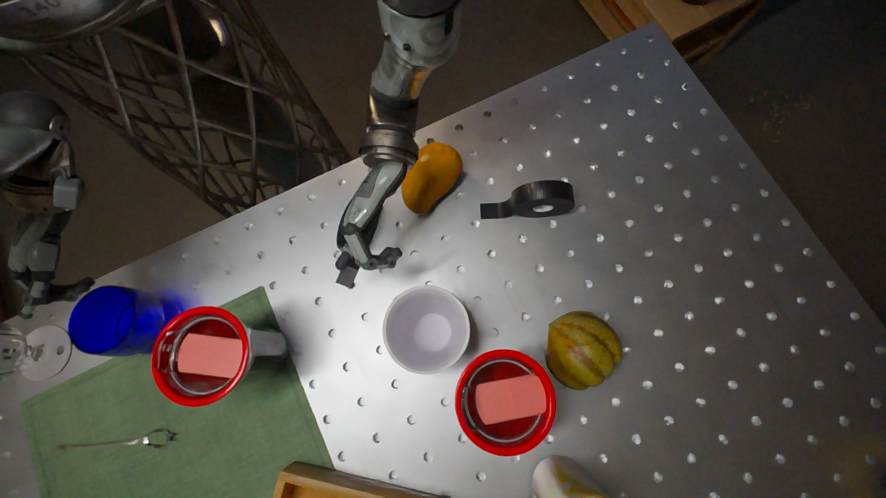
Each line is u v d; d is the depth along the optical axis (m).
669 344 0.561
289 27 1.628
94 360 0.572
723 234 0.595
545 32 1.597
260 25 0.641
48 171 0.407
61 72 0.482
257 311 0.583
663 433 0.535
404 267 0.594
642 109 0.645
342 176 0.629
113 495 0.531
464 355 0.563
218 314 0.431
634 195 0.612
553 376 0.554
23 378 0.569
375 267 0.434
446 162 0.567
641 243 0.595
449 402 0.561
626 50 0.674
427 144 0.639
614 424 0.538
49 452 0.544
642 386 0.549
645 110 0.645
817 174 1.436
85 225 1.451
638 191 0.613
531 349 0.563
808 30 1.573
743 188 0.611
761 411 0.538
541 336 0.567
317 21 1.632
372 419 0.546
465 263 0.593
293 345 0.571
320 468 0.524
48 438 0.549
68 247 1.433
